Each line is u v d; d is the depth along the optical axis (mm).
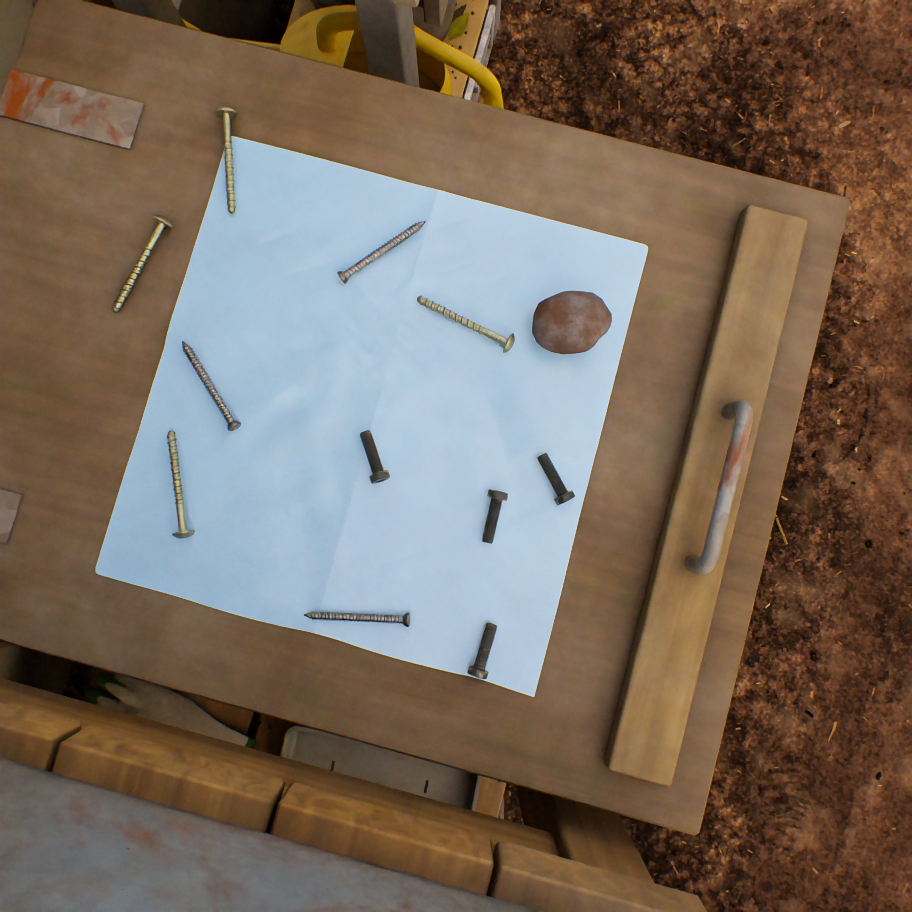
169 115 611
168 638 581
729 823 1300
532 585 581
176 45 616
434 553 583
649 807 570
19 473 591
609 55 1405
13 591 584
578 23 1408
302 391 592
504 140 609
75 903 358
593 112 1395
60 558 586
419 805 579
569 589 582
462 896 461
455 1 1143
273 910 395
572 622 580
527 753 573
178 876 402
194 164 608
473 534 584
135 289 601
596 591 582
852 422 1350
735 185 605
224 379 593
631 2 1413
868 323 1365
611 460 589
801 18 1406
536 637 578
